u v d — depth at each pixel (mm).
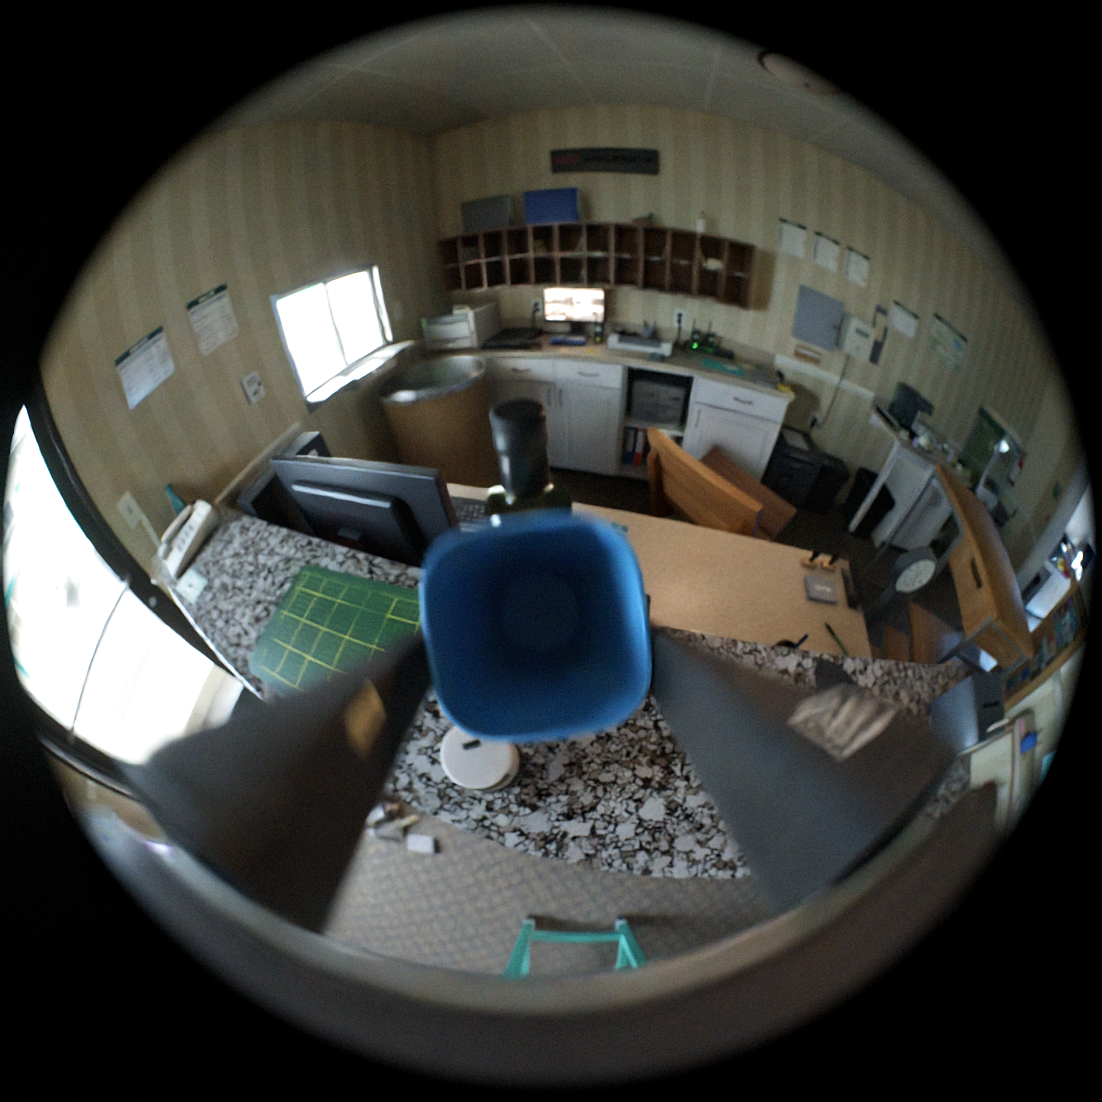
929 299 622
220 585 476
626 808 269
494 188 1211
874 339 1101
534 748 319
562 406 1884
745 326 1515
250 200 356
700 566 844
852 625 670
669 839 239
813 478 1709
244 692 1086
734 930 538
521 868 878
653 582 821
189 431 650
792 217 840
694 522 1602
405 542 583
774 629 702
